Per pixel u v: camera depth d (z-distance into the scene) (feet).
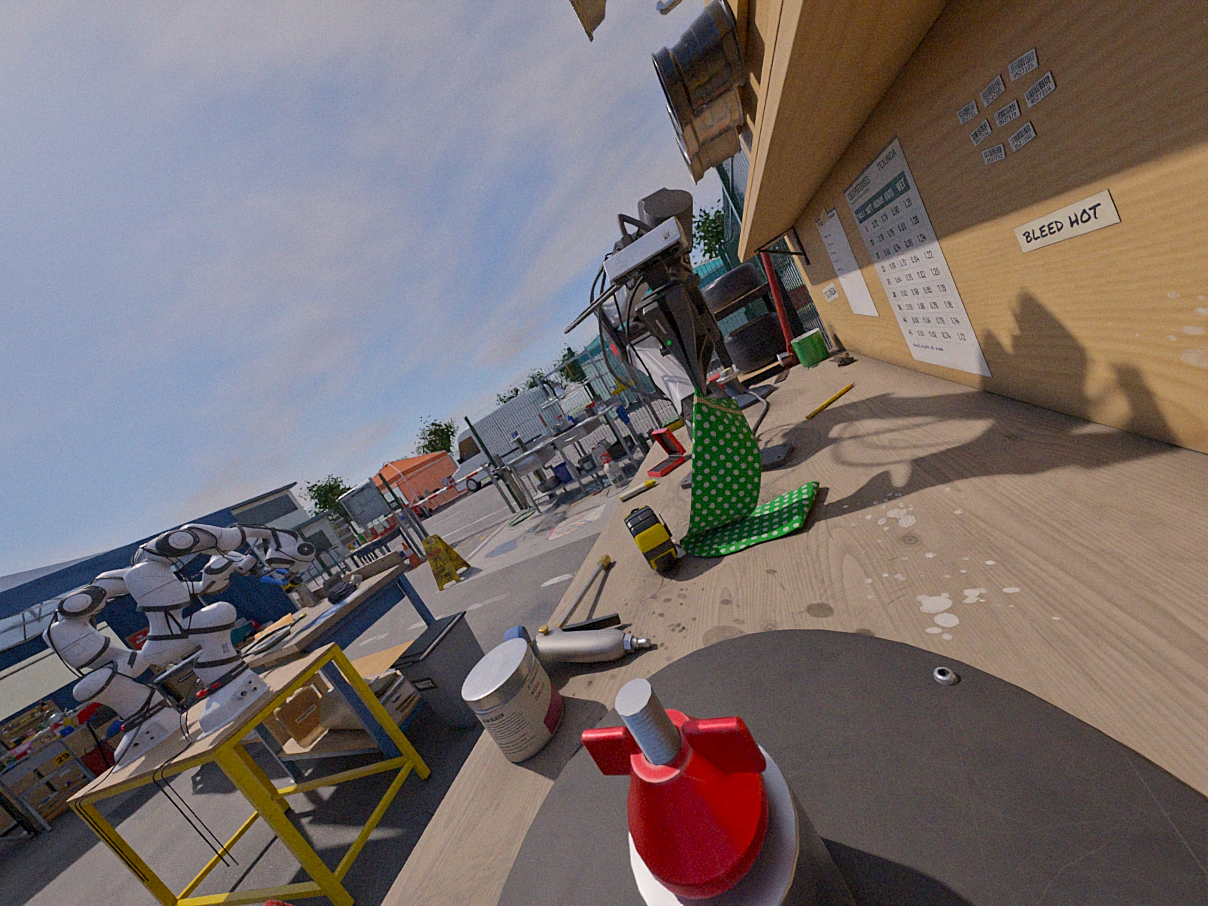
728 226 9.594
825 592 1.046
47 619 18.989
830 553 1.174
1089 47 0.702
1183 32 0.585
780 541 1.361
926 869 0.503
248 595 21.585
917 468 1.334
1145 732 0.536
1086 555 0.786
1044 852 0.469
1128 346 0.894
